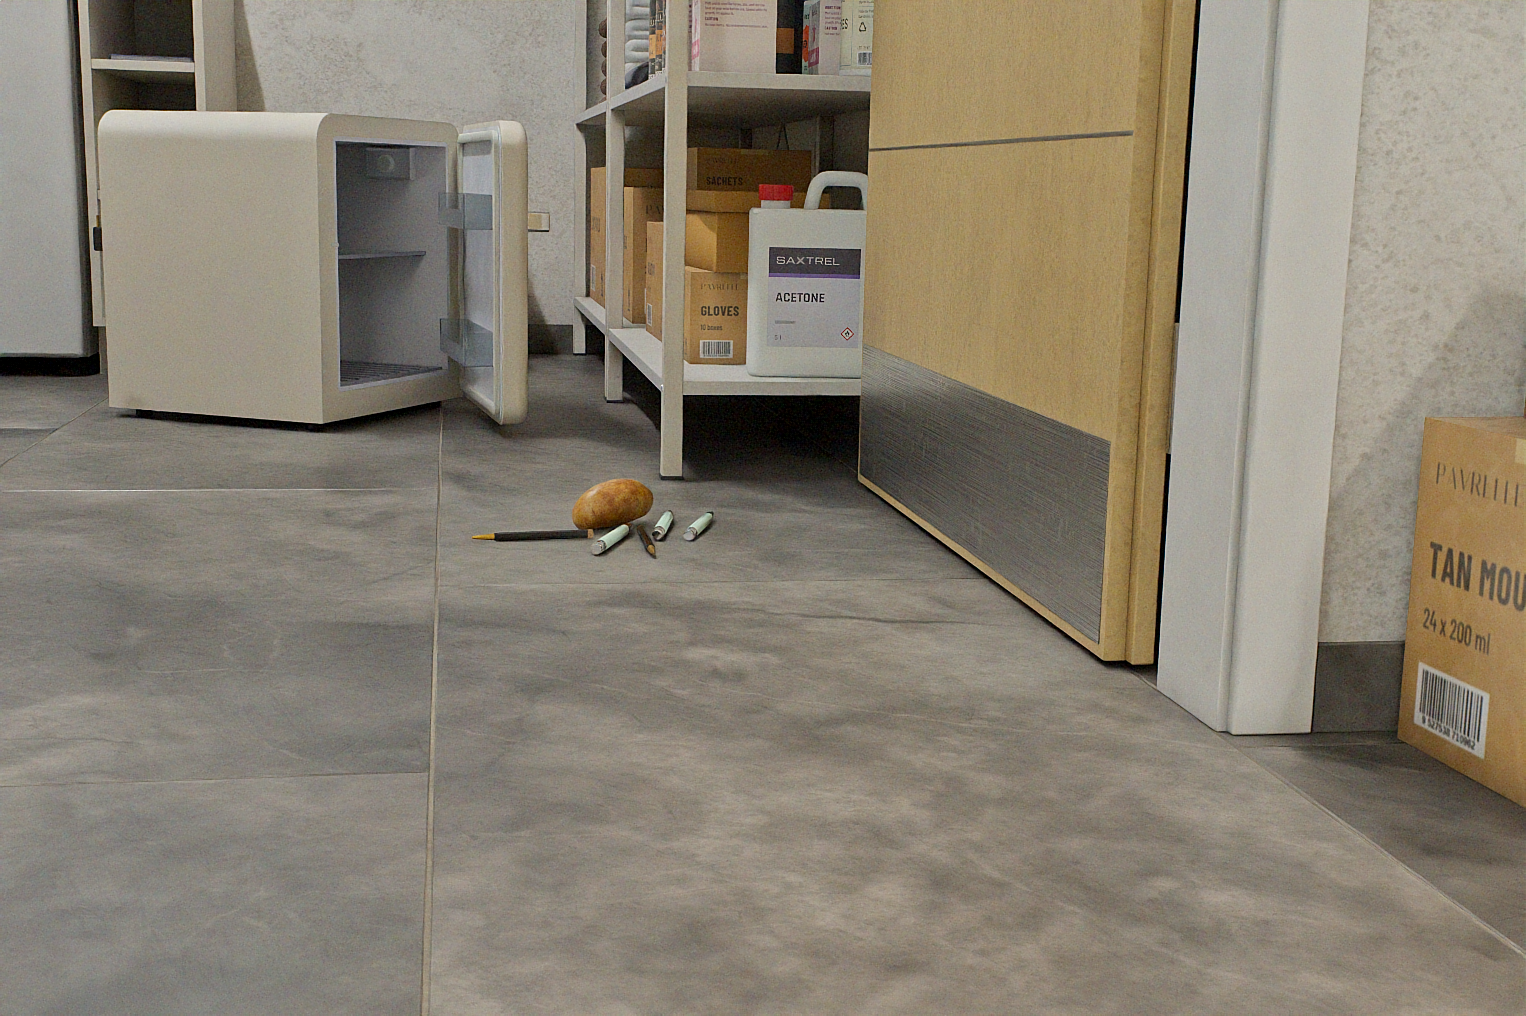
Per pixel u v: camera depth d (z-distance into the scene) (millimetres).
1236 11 1376
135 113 3004
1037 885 1099
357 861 1113
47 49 3530
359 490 2422
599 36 4282
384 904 1049
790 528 2221
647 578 1923
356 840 1148
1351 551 1413
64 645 1603
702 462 2732
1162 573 1861
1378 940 1031
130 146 2990
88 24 3567
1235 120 1378
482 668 1556
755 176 3091
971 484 1988
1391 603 1427
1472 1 1351
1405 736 1404
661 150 4351
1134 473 1569
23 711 1407
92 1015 906
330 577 1895
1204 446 1437
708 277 2757
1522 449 1257
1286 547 1389
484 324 3061
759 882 1093
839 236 2578
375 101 4226
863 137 3227
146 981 944
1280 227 1343
